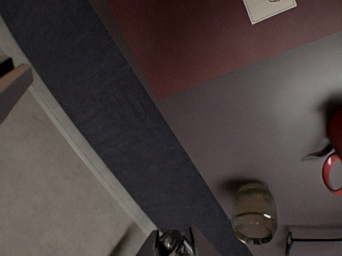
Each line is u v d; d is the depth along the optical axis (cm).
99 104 162.5
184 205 188.4
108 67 142.3
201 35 26.4
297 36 22.5
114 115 162.8
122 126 165.7
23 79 10.6
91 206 173.9
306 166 32.2
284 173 34.3
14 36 159.2
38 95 166.0
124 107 155.2
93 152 193.1
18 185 132.7
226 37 25.4
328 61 24.0
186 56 28.4
